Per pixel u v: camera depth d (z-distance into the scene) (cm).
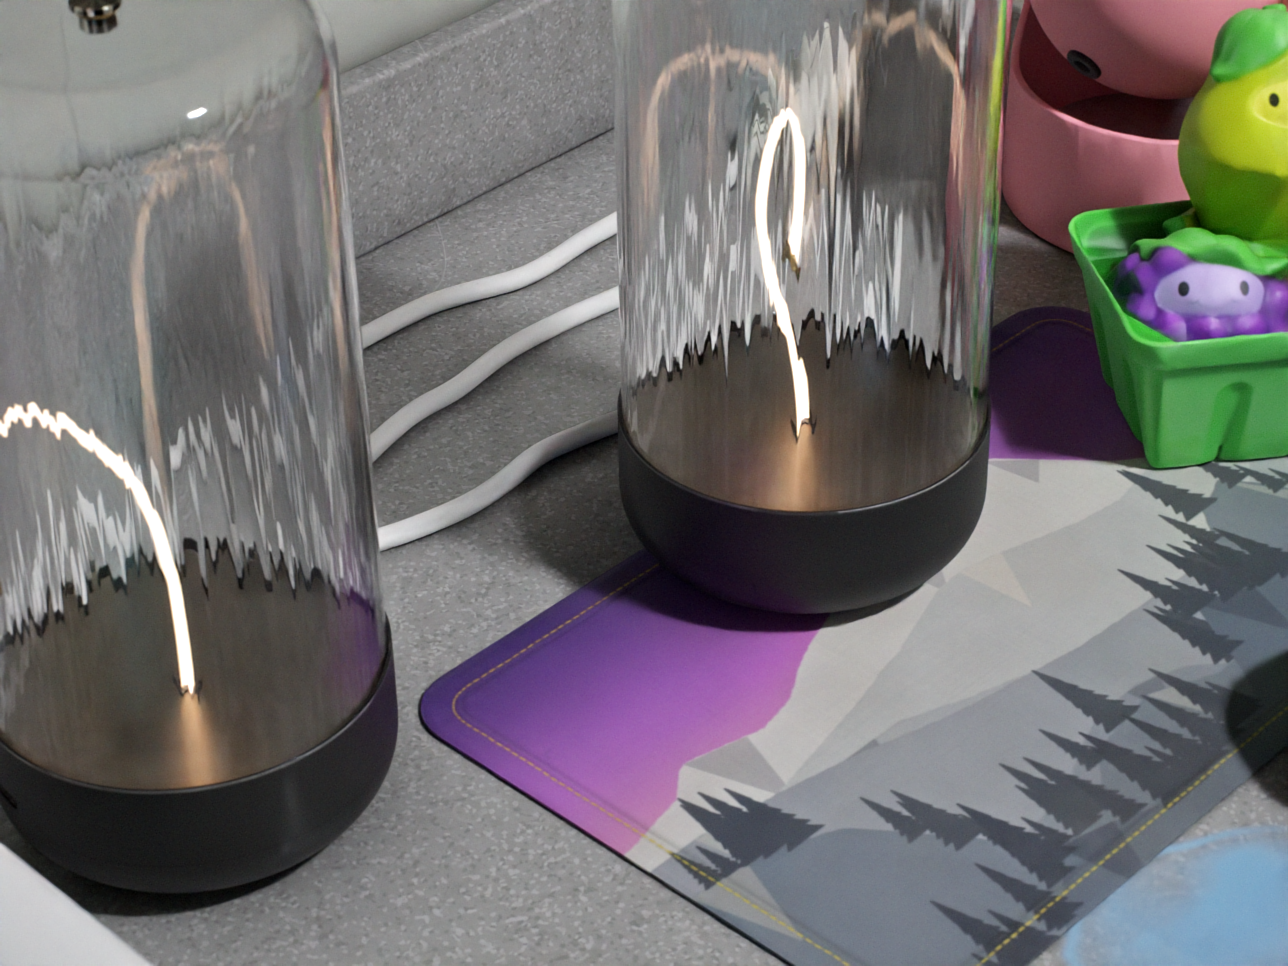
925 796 72.1
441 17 94.3
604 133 100.6
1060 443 84.6
